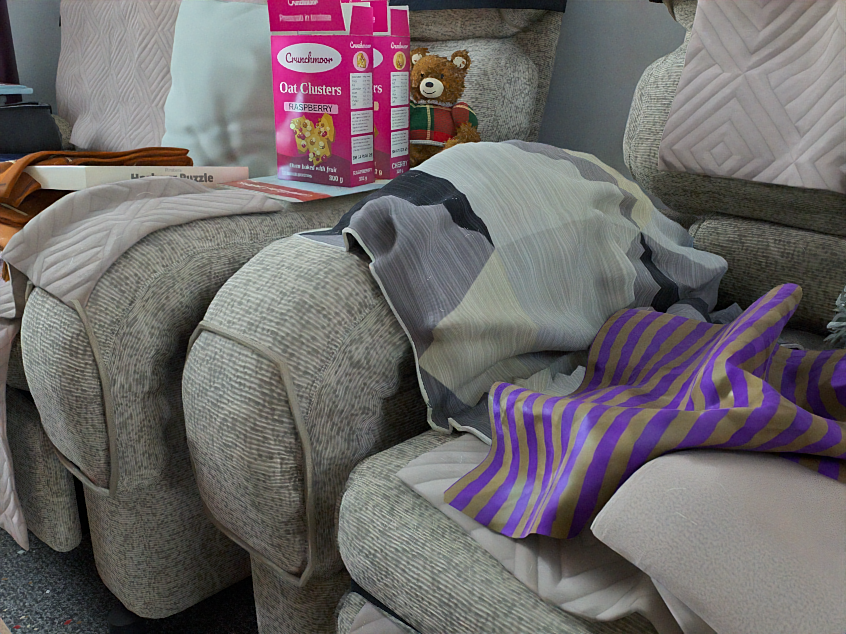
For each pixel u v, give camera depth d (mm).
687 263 863
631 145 1054
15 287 980
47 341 872
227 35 1485
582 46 1507
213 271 887
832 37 835
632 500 442
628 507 440
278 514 728
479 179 757
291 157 1114
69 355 846
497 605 533
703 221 1045
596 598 494
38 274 902
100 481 904
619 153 1503
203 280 882
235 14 1505
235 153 1479
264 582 849
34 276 907
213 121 1481
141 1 1997
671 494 435
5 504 1115
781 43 897
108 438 863
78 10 2284
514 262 730
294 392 693
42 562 1232
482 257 723
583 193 767
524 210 742
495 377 749
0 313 1011
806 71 869
